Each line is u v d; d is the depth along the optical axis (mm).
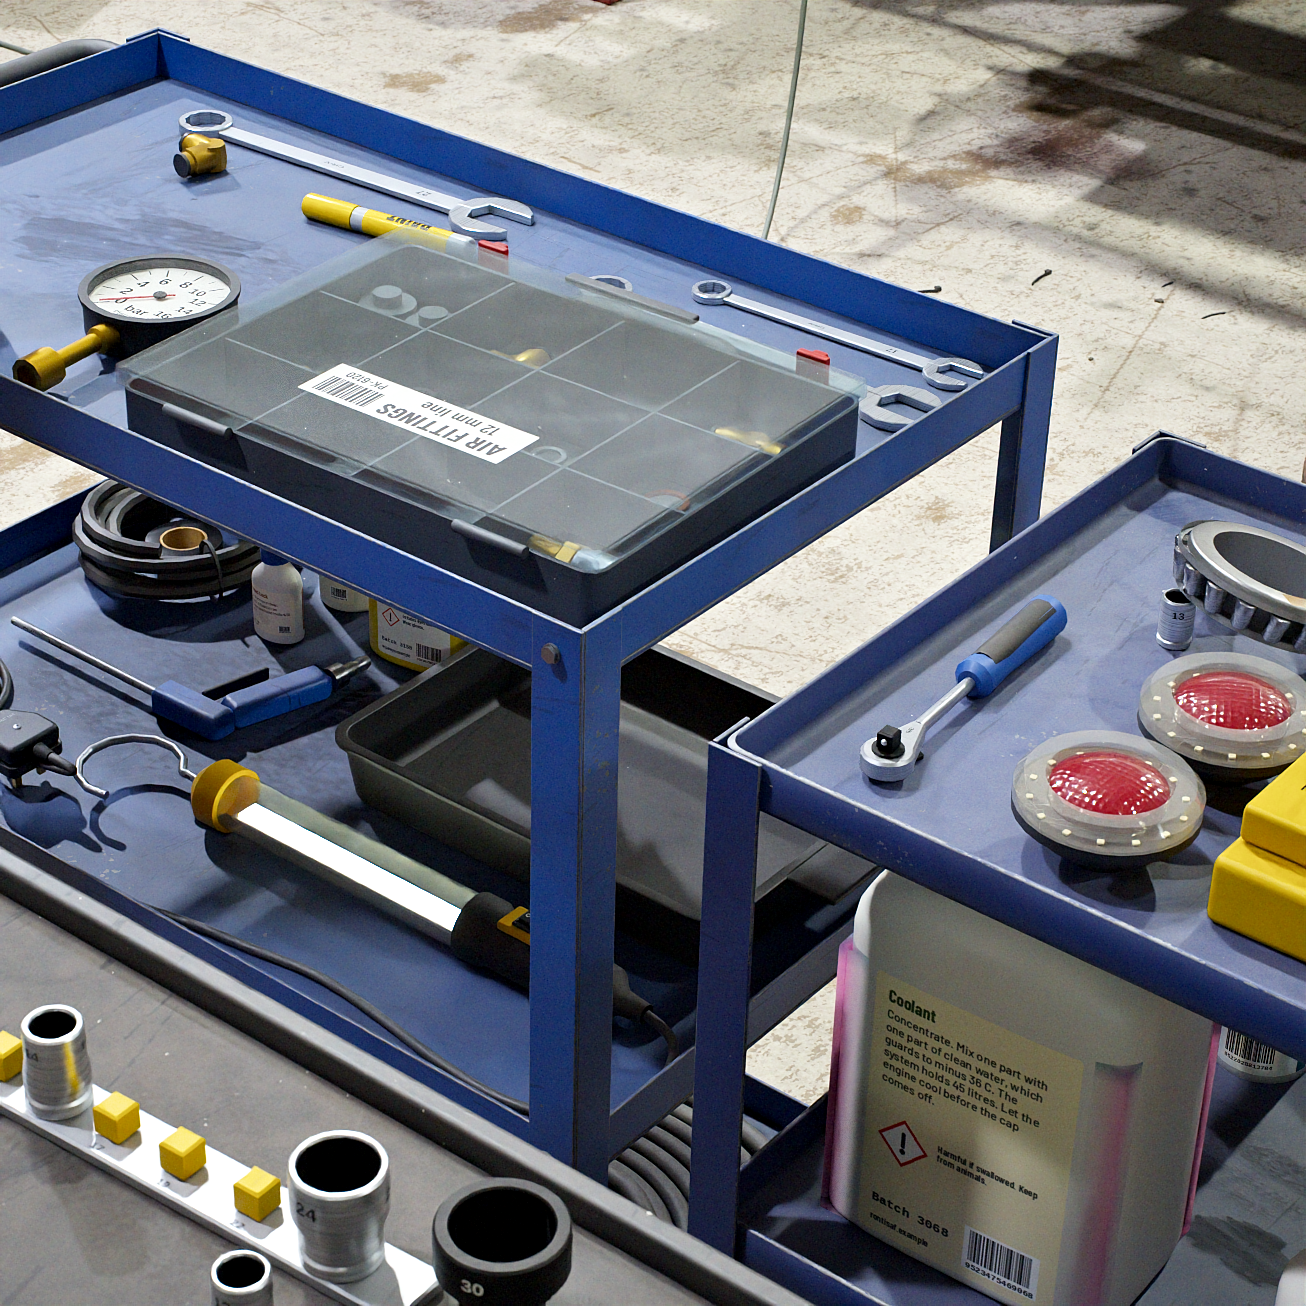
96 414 1866
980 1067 1647
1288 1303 1553
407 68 4693
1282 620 1668
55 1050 1058
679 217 2070
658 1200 2298
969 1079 1656
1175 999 1445
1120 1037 1588
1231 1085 1890
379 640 2294
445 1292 1014
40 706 2235
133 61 2321
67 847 2085
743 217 4242
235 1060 1113
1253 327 3980
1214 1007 1432
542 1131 1792
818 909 2047
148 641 2316
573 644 1598
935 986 1642
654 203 2080
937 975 1638
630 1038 1925
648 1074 1895
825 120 4557
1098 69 4767
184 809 2128
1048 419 1945
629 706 2248
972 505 3548
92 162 2201
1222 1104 1874
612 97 4613
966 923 1628
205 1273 1019
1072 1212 1656
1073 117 4593
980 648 1673
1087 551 1814
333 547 1697
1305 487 1829
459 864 2080
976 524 3510
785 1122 2390
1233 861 1478
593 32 4849
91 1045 1119
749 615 3322
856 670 1660
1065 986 1596
